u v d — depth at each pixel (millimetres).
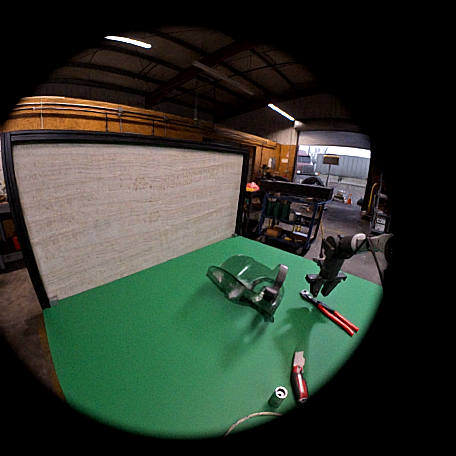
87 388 369
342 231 3888
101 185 648
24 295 1748
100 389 372
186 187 908
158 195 816
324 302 653
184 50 4768
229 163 1069
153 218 833
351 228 4120
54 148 519
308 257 2696
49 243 585
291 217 2724
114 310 623
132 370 426
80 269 680
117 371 420
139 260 848
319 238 3459
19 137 428
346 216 5279
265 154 7506
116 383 391
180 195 897
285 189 2824
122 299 678
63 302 642
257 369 428
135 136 646
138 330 547
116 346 489
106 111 3237
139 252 835
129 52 4555
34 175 505
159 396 369
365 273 2206
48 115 2648
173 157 810
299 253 2741
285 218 2811
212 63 4846
